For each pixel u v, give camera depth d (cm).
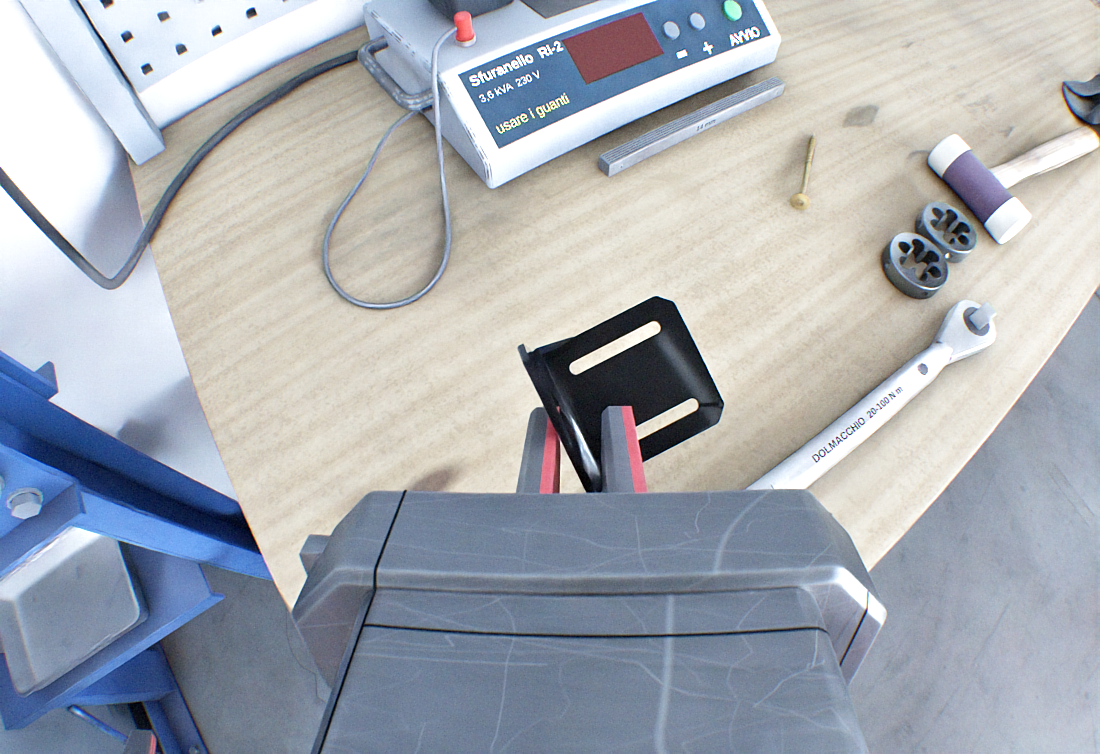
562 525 10.4
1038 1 63.7
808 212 43.2
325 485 34.7
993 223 40.9
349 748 6.8
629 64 43.2
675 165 45.1
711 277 40.6
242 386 37.6
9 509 37.4
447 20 41.8
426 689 7.7
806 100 49.1
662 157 45.5
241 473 35.0
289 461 35.4
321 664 10.9
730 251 41.5
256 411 36.8
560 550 9.8
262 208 44.2
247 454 35.6
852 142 46.8
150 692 96.1
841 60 52.3
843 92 49.9
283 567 32.6
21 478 36.3
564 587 9.3
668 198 43.6
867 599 9.3
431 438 35.9
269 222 43.5
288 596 31.9
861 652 10.0
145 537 55.9
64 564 67.4
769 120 47.7
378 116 48.3
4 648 58.4
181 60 43.9
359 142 47.0
